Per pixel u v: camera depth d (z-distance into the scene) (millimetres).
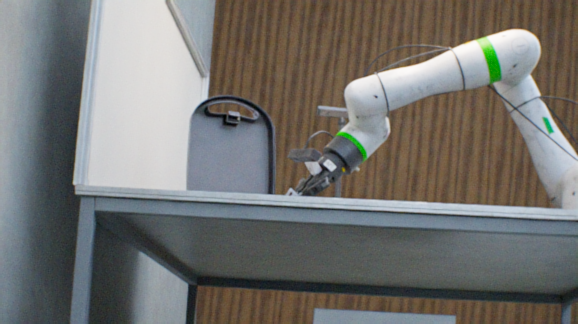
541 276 3453
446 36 6033
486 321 5752
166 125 3538
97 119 2628
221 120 3102
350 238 2860
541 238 2673
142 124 3160
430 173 5900
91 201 2460
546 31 6024
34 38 2506
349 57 6026
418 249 2990
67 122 2876
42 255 2690
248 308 5799
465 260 3164
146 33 3144
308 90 5999
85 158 2468
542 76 5979
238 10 6091
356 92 3184
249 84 6014
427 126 5946
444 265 3306
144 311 4289
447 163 5907
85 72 2505
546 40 6014
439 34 6036
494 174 5890
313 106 5983
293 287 4054
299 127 5964
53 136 2738
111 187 2452
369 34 6046
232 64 6036
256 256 3363
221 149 3078
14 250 2441
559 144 3328
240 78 6021
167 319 4937
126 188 2450
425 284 3874
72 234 3003
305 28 6062
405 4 6072
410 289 4029
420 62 6010
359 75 6006
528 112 3354
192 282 3982
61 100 2798
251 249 3206
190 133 3023
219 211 2441
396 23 6053
